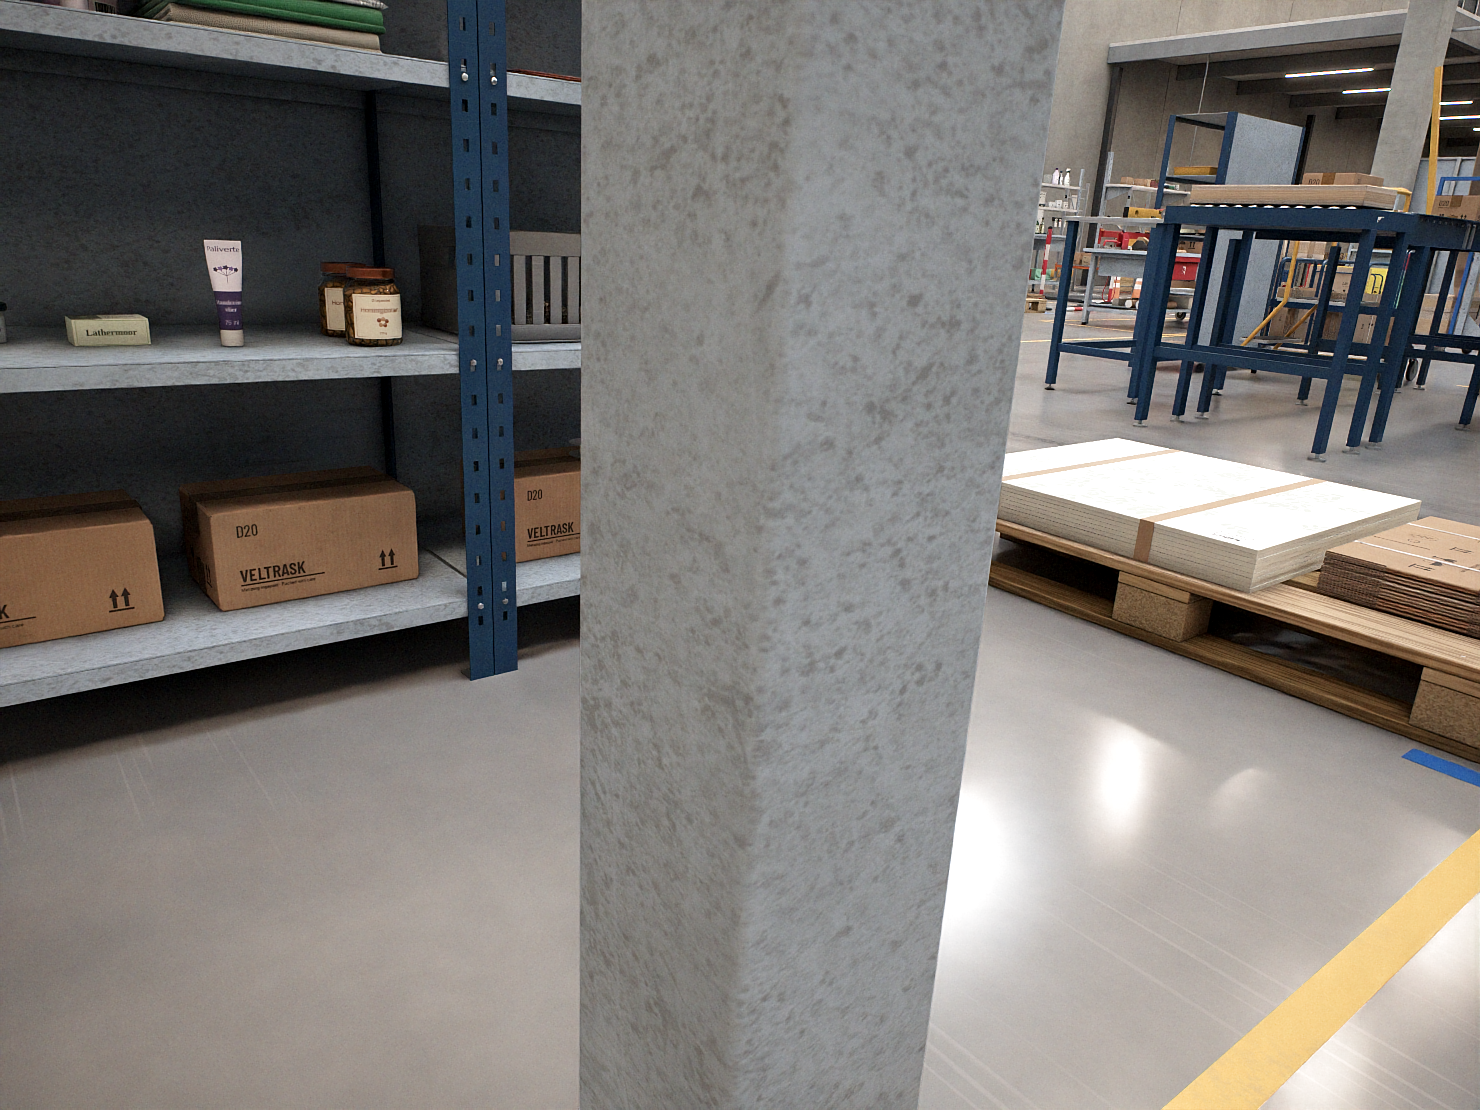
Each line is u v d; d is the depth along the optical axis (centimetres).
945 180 43.5
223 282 137.8
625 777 55.7
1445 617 167.0
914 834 55.7
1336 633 166.2
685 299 44.6
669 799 52.3
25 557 131.5
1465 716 153.4
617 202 47.6
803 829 49.6
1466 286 860.2
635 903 57.0
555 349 156.3
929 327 45.4
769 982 51.3
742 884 48.3
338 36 130.4
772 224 39.3
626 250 47.6
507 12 181.0
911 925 58.1
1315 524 196.5
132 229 155.6
